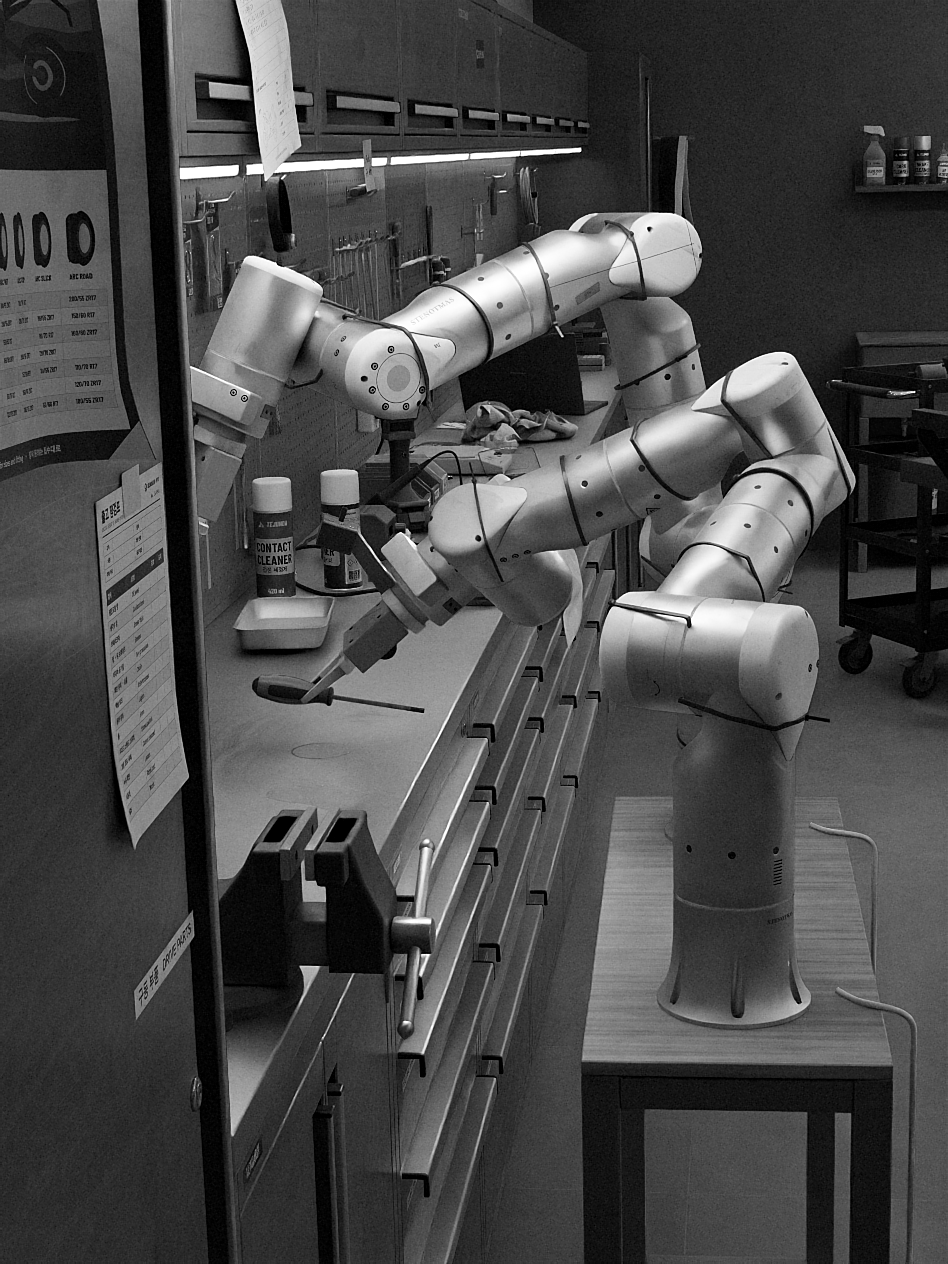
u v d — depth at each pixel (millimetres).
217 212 3477
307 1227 1999
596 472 2572
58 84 1212
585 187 8175
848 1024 2240
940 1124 3898
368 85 3412
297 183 4203
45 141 1208
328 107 3084
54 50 1208
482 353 2544
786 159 9047
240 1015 1911
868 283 9115
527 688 3800
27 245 1197
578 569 4472
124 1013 1396
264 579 3692
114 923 1374
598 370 7293
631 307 2716
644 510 2583
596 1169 2193
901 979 4575
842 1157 3782
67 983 1279
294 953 1934
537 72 6159
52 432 1231
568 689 4795
